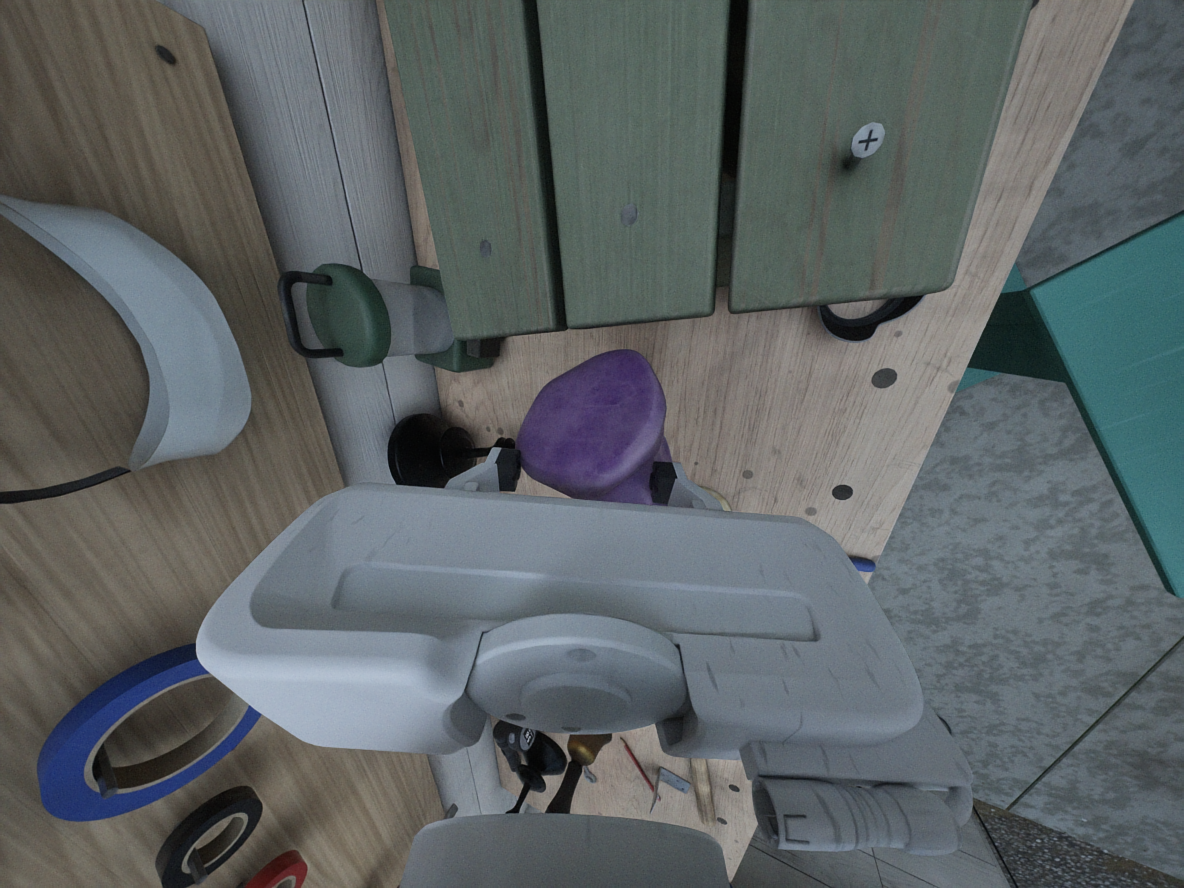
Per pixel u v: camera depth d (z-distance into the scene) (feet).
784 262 0.432
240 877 1.175
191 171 0.814
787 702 0.258
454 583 0.325
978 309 0.866
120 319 0.755
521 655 0.251
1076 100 0.703
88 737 0.714
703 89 0.403
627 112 0.440
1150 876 3.954
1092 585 3.211
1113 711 3.509
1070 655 3.480
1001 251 0.816
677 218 0.460
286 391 1.065
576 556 0.354
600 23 0.418
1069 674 3.544
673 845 0.170
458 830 0.173
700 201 0.443
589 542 0.372
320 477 1.202
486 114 0.507
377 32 1.198
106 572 0.795
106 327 0.740
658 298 0.505
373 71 1.207
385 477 1.524
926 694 4.221
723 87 0.399
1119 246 0.837
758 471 1.227
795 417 1.118
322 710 0.252
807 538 0.407
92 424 0.744
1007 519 3.283
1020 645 3.625
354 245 1.244
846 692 0.266
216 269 0.880
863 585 0.357
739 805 1.944
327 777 1.425
